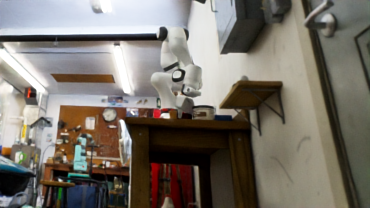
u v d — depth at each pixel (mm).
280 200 1188
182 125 1598
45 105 8095
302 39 976
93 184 7204
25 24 4745
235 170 1495
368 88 700
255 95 1208
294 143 1070
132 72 6277
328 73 866
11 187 4428
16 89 7836
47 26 4745
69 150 7602
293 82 1076
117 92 7656
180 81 1807
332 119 833
